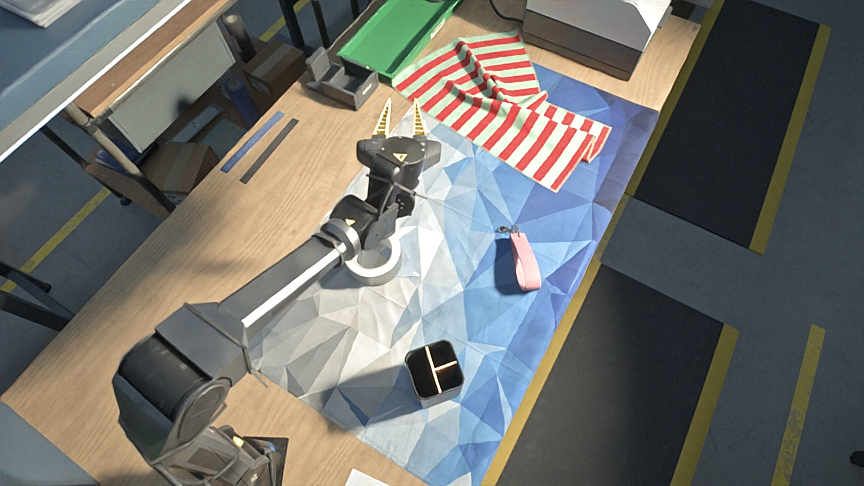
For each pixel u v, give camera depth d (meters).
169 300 0.890
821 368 1.644
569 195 0.977
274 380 0.821
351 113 1.083
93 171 1.733
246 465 0.604
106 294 0.897
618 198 0.975
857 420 1.566
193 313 0.445
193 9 1.236
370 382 0.817
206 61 1.435
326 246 0.540
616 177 0.991
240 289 0.475
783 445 1.537
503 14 1.222
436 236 0.940
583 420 1.573
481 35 1.187
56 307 1.585
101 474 0.759
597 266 1.818
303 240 0.942
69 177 2.051
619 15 0.989
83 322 0.873
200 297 0.892
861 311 1.732
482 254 0.921
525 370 0.819
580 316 1.732
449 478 0.750
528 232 0.941
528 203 0.970
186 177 1.589
